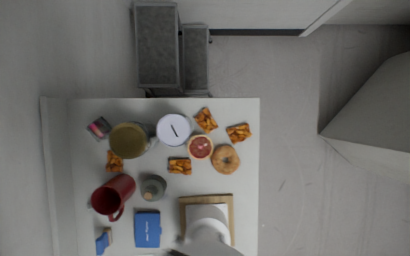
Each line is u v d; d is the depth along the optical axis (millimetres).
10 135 401
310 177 1502
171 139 441
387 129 976
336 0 975
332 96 1447
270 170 1489
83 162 544
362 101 1302
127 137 400
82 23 642
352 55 1421
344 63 1426
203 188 560
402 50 1427
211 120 524
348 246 1566
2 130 385
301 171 1496
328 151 1486
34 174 456
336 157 1492
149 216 544
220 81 1415
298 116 1455
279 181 1499
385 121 1022
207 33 1144
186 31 1136
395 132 925
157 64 929
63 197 510
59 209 496
